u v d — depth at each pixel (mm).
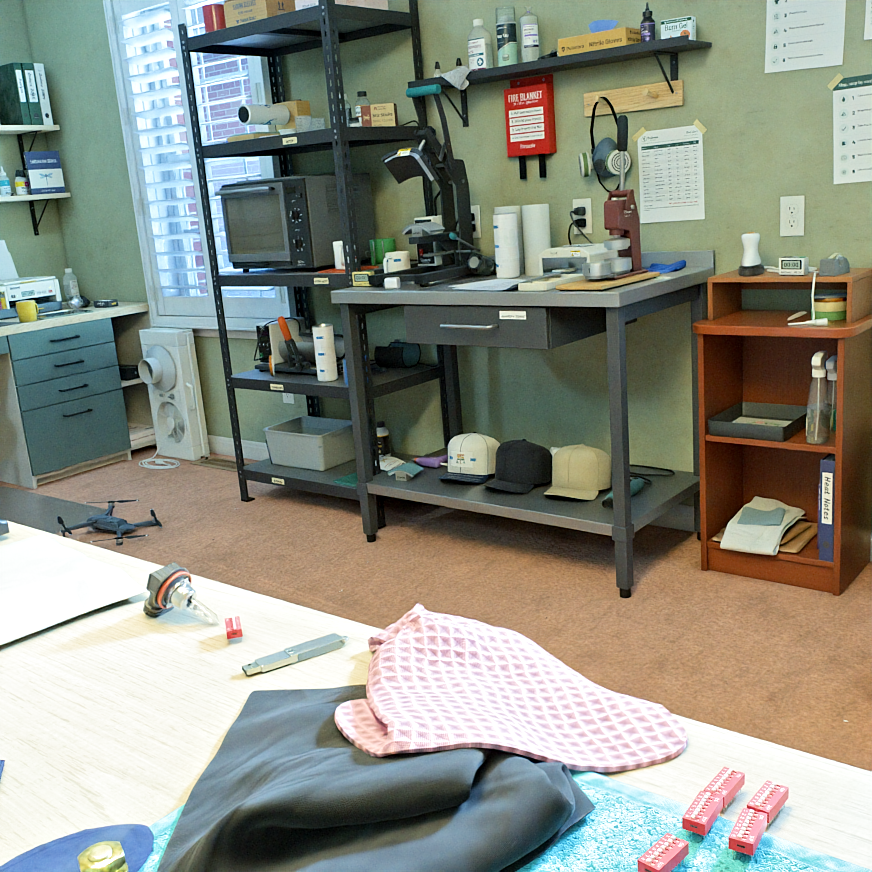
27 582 706
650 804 441
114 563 811
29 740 547
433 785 426
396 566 3223
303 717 521
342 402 4246
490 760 460
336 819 419
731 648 2500
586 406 3478
